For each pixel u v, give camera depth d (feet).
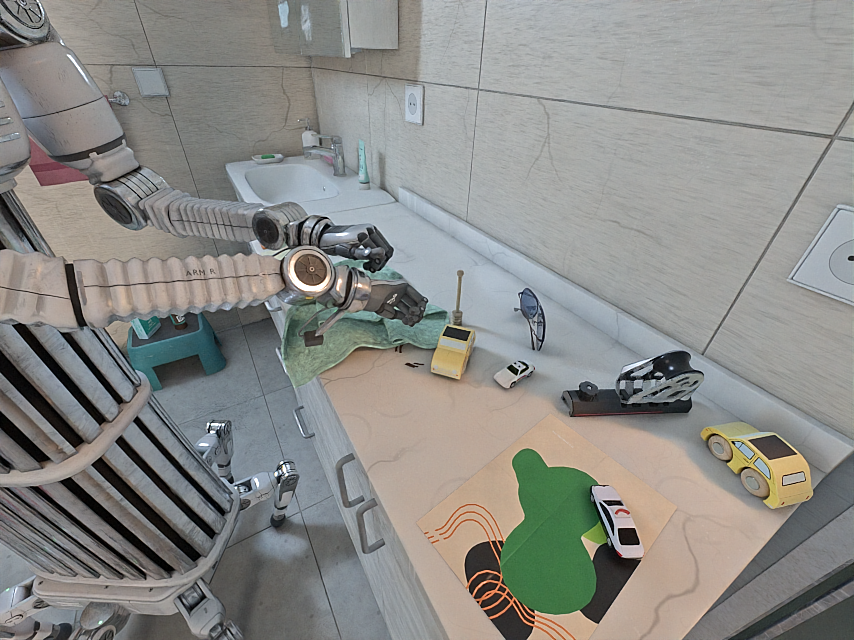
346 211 3.769
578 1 1.848
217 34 4.664
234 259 1.376
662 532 1.278
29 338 1.826
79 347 2.026
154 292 1.215
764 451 1.357
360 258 1.735
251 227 1.956
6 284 1.011
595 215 2.100
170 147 4.998
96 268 1.133
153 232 5.396
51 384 1.859
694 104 1.557
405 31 3.162
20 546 2.413
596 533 1.267
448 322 2.226
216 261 1.339
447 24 2.698
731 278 1.617
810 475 1.470
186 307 1.273
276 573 3.607
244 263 1.384
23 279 1.030
